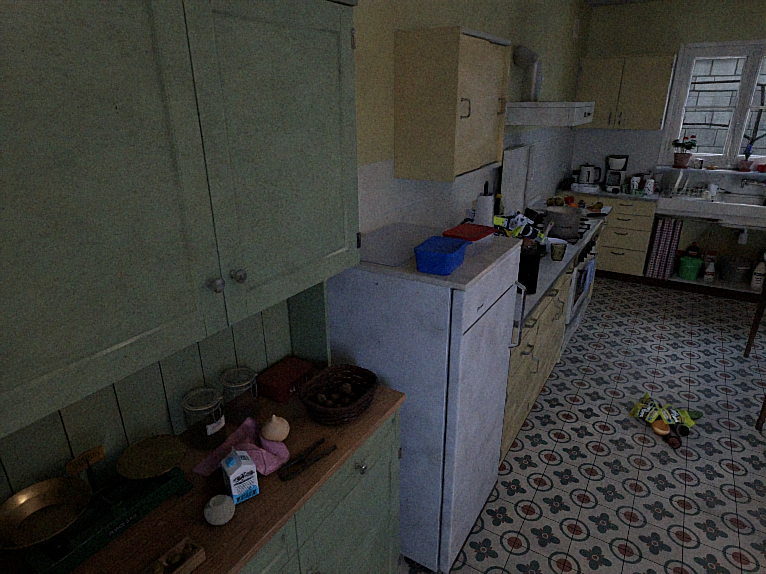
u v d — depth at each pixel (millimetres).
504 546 1996
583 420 2768
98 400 1106
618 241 4691
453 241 1536
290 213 1128
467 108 1927
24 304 688
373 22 1747
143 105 782
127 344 830
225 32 887
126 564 956
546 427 2712
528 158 3509
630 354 3470
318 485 1160
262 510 1078
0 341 671
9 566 954
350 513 1372
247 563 1001
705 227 4767
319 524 1222
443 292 1426
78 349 766
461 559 1942
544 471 2394
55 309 725
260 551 1032
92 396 1092
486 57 1995
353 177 1305
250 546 992
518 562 1927
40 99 658
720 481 2322
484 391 1758
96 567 950
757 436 2626
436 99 1862
